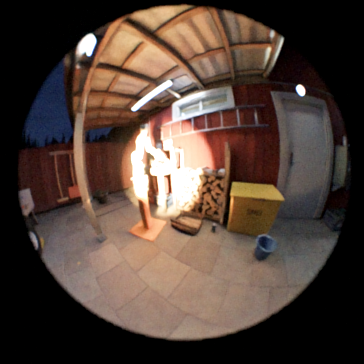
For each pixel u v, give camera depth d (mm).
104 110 1239
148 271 540
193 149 1728
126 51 331
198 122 1574
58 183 1009
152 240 945
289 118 727
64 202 1108
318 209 481
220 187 1221
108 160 2350
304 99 411
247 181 1278
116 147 2539
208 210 1342
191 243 925
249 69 677
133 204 1898
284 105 713
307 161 659
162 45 356
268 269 366
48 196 719
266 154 1055
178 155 1946
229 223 1040
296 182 814
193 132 1559
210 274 517
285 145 843
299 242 411
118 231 1013
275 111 826
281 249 493
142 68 674
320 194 488
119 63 456
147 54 468
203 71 904
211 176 1235
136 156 976
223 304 213
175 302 271
